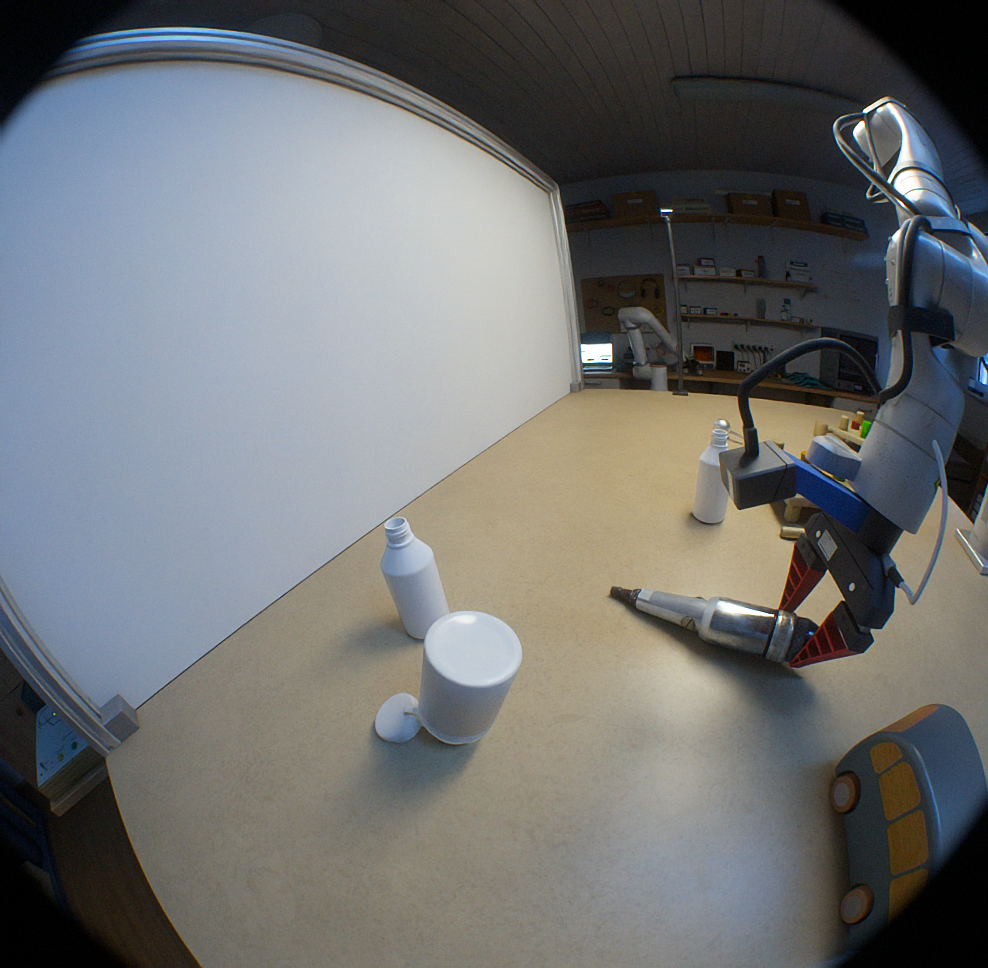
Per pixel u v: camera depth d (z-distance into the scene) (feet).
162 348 0.832
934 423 0.253
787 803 0.340
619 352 9.878
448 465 2.397
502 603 1.234
